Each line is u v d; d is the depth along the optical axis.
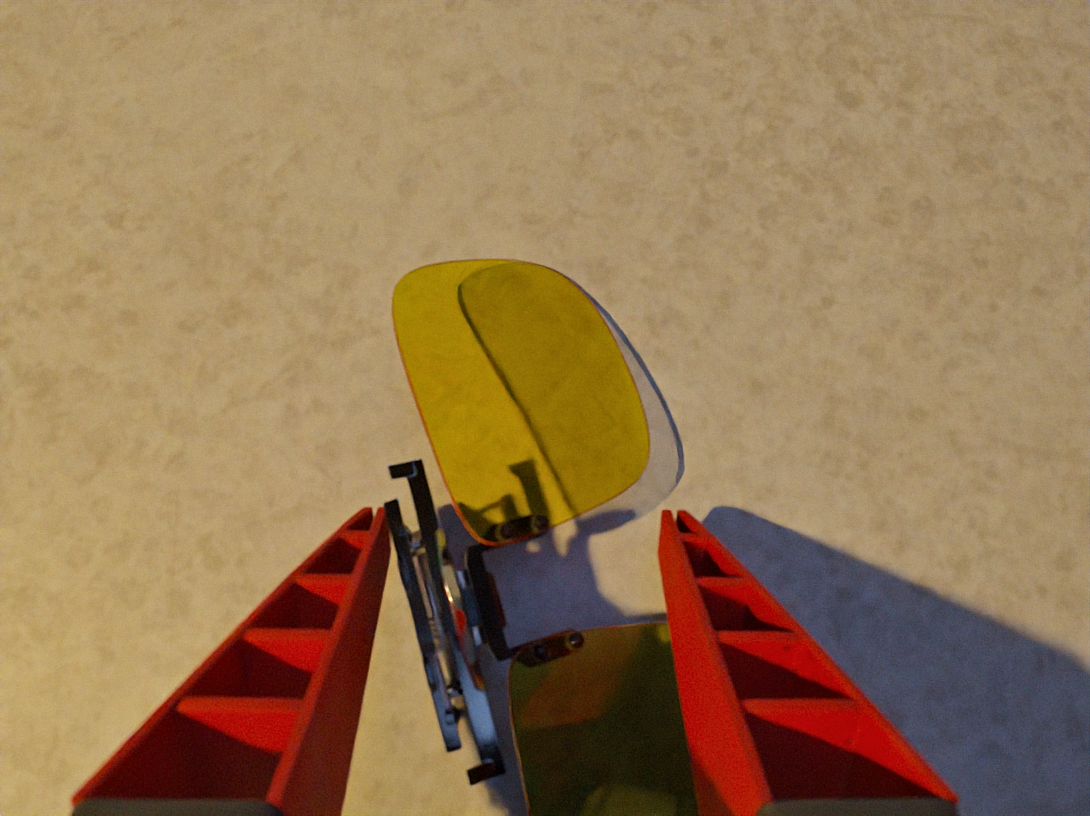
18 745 0.150
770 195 0.183
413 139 0.184
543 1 0.194
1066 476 0.169
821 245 0.180
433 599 0.137
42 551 0.159
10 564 0.158
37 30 0.188
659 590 0.161
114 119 0.183
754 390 0.171
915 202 0.183
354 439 0.166
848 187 0.184
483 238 0.178
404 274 0.176
